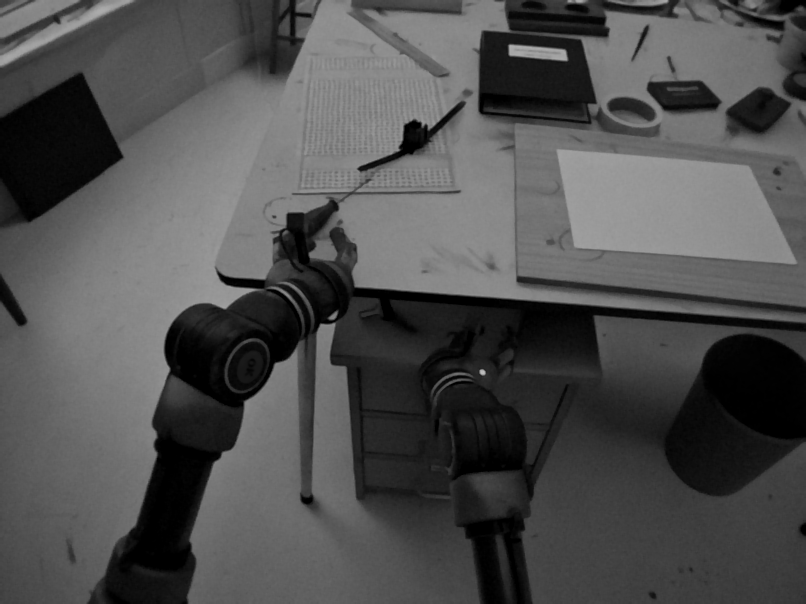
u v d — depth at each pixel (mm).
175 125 2248
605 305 729
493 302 738
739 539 1281
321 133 939
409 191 853
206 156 2124
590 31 1187
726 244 784
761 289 736
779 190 868
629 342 1633
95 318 1643
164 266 1775
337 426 1451
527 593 559
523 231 792
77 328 1618
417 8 1243
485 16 1235
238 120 2273
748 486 1363
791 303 722
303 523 1295
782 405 1300
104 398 1480
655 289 731
